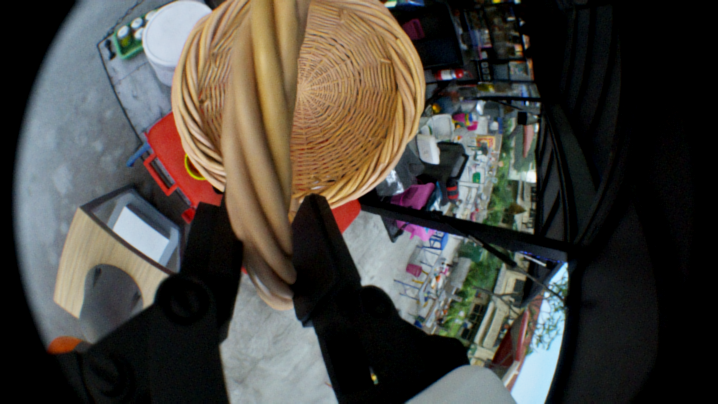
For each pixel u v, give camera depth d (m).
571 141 0.766
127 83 0.416
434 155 0.989
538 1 0.876
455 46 1.616
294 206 0.268
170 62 0.390
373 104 0.310
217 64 0.187
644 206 0.099
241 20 0.153
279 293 0.054
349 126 0.366
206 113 0.211
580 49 0.603
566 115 0.947
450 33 1.695
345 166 0.328
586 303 0.252
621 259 0.159
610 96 0.383
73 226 0.180
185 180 0.395
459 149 1.215
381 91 0.286
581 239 0.355
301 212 0.074
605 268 0.213
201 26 0.118
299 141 0.371
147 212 0.746
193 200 0.421
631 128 0.120
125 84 0.409
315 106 0.343
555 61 1.239
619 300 0.130
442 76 2.299
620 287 0.139
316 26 0.230
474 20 1.559
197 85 0.164
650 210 0.086
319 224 0.062
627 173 0.149
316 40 0.266
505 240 0.582
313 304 0.054
